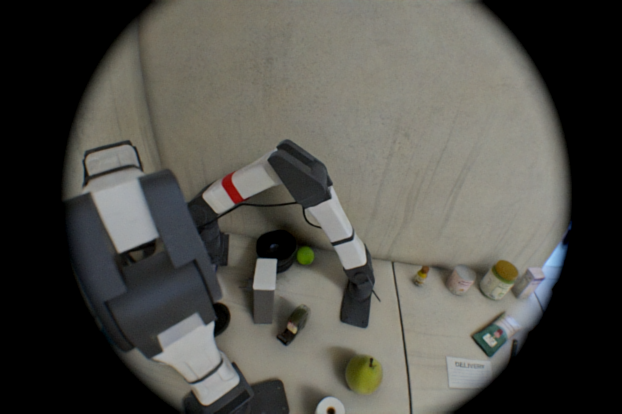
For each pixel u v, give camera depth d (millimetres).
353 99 495
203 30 456
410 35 412
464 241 654
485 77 425
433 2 372
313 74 480
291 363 451
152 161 630
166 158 653
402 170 566
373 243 708
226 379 268
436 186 575
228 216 738
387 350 490
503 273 574
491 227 614
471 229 627
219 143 601
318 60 463
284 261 602
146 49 488
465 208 595
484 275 703
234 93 525
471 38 392
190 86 528
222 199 456
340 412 338
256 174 420
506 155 502
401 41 421
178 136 607
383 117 506
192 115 569
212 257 569
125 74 473
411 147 532
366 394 379
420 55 428
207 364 219
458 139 504
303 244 755
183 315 163
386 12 397
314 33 436
